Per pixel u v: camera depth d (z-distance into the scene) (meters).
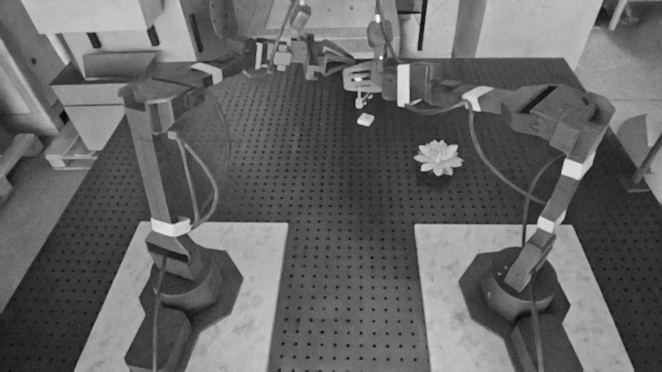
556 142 0.549
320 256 0.958
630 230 0.973
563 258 0.908
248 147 1.232
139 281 0.908
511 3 2.108
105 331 0.829
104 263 0.965
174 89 0.656
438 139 1.225
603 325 0.799
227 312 0.840
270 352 0.807
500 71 1.467
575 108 0.554
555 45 2.260
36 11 1.928
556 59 1.512
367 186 1.104
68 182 2.374
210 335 0.817
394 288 0.894
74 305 0.891
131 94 0.634
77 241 1.012
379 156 1.183
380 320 0.845
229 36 3.018
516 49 2.287
